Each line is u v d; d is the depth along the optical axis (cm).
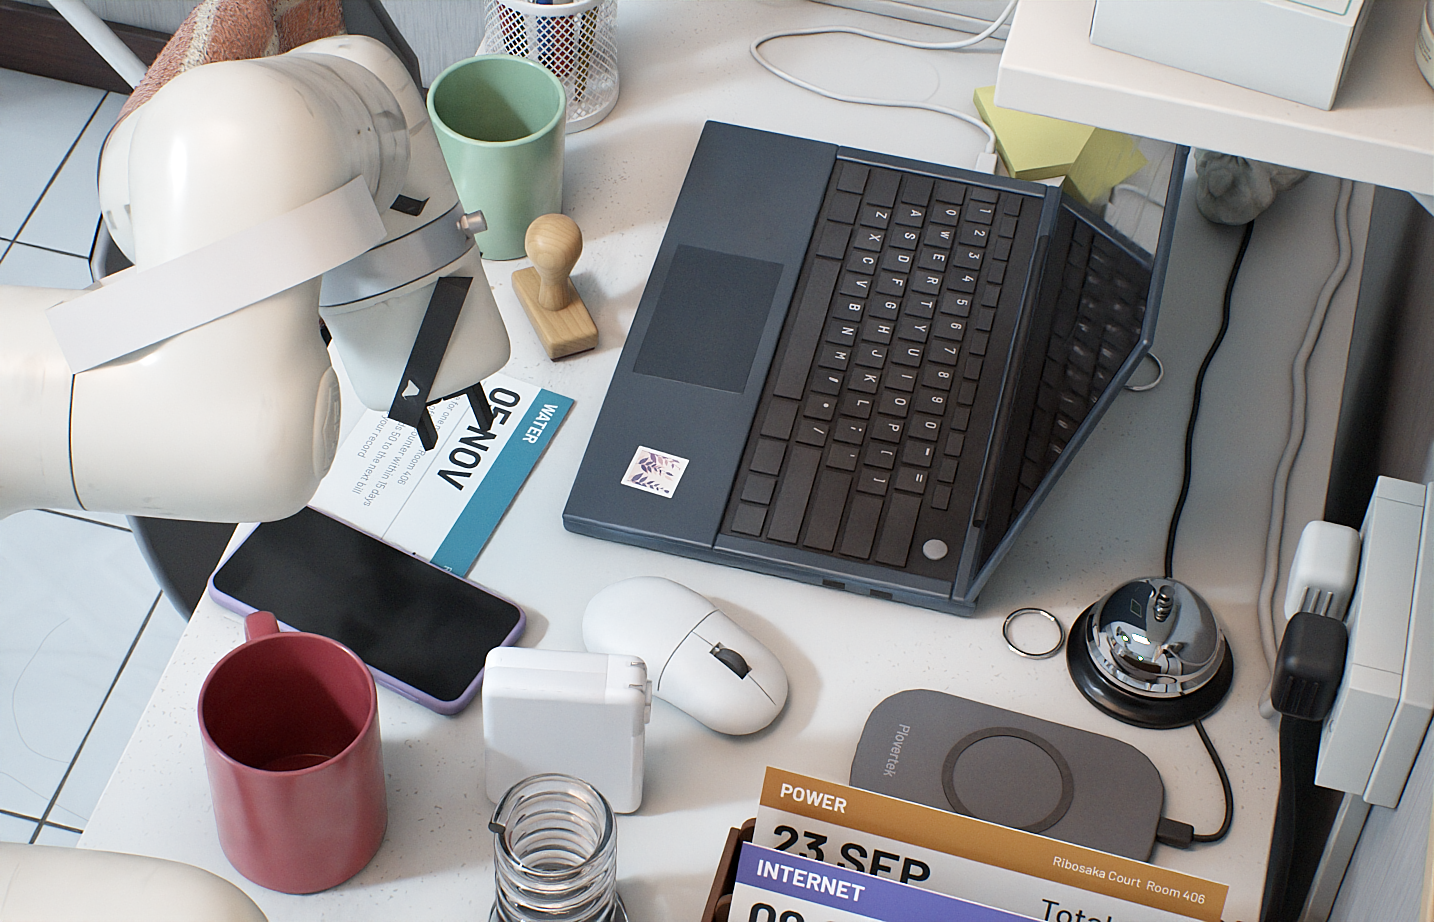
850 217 158.0
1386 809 120.4
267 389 96.0
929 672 138.7
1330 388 152.7
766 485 144.4
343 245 96.7
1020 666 139.1
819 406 148.2
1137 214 135.1
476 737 135.1
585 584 141.7
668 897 129.4
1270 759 135.9
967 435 147.5
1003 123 164.6
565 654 126.5
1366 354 187.8
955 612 140.5
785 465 145.6
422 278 119.1
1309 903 132.7
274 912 128.2
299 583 139.4
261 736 131.4
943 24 171.5
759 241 156.4
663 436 146.3
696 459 145.3
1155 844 132.3
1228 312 155.8
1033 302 153.0
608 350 152.7
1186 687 135.8
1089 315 136.7
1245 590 142.9
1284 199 162.7
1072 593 142.4
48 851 96.5
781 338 151.7
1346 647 116.7
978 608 141.5
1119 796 132.8
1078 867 121.2
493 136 158.9
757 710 134.3
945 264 155.8
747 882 121.0
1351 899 125.7
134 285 95.1
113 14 270.9
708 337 151.2
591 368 151.7
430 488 145.3
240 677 127.2
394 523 143.6
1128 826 131.7
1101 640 136.7
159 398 95.8
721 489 144.0
